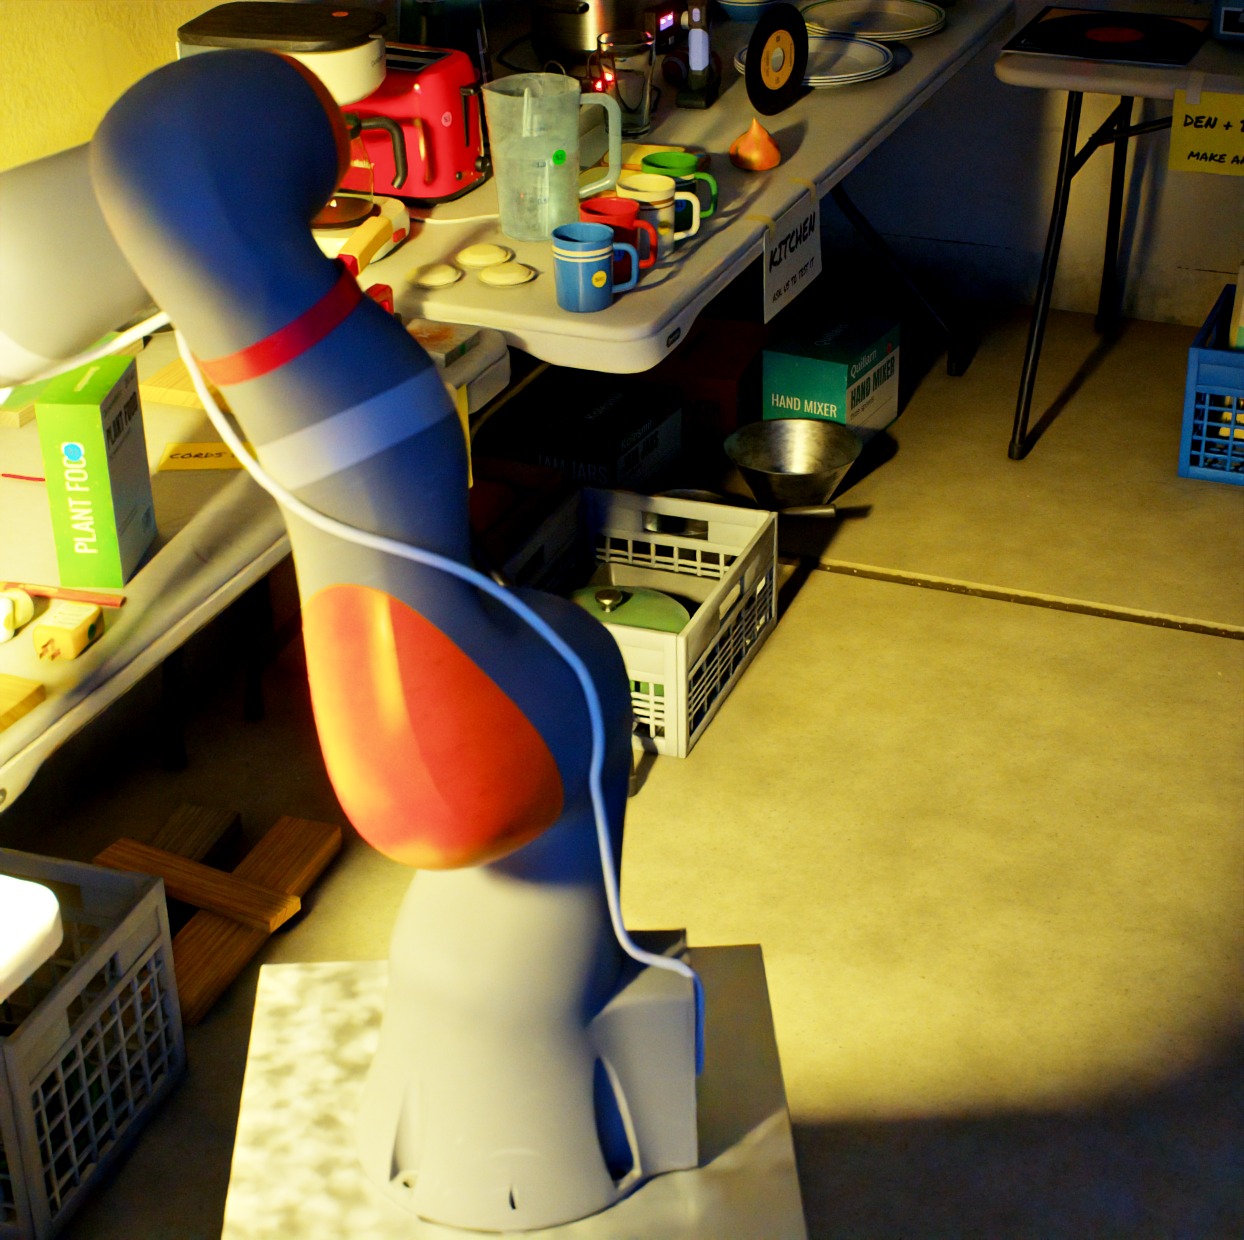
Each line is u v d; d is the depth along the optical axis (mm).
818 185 3613
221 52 1605
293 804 3501
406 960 1755
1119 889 3272
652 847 3384
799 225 3560
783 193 3546
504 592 1620
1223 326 4566
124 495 2472
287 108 1590
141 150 1532
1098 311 5030
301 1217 1791
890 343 4553
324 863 3346
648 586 3971
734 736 3644
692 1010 1781
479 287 3227
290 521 1650
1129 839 3378
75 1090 2892
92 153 1565
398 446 1611
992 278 5194
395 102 3457
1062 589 4040
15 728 2234
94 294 1674
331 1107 1900
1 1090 2604
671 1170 1823
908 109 3988
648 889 3294
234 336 1576
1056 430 4611
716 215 3465
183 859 3277
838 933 3196
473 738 1600
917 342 5017
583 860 1742
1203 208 4952
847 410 4438
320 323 1581
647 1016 1780
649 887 3298
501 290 3215
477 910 1741
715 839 3399
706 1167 1830
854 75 3975
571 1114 1764
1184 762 3554
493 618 1643
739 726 3669
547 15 4115
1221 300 4498
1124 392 4765
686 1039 1790
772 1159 1837
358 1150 1843
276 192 1563
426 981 1737
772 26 3817
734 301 5246
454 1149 1764
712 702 3685
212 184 1532
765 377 4486
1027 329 5069
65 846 3416
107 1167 2809
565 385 4852
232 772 3581
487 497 3904
